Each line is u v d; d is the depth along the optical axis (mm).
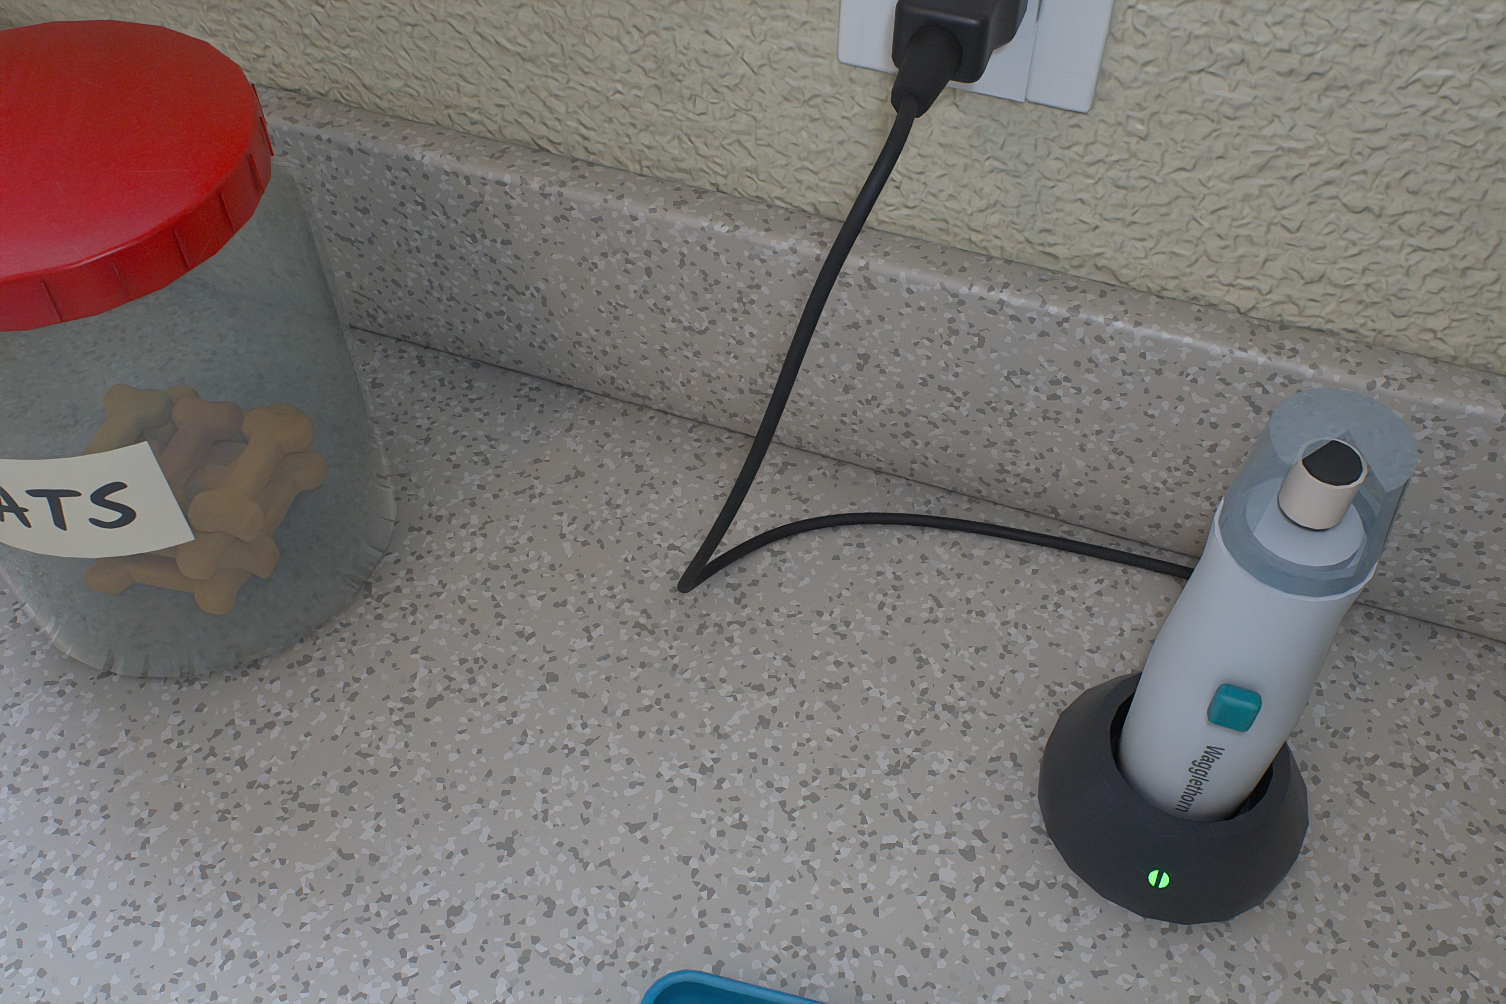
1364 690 417
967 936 367
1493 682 419
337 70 453
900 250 410
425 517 460
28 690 416
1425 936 367
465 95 441
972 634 430
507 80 430
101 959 363
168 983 359
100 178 329
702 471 473
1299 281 382
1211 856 355
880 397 445
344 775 398
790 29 381
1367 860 381
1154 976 360
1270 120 351
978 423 438
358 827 387
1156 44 347
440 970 361
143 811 390
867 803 392
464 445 481
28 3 482
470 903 373
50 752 402
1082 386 411
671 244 428
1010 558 449
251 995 357
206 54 363
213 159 334
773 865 380
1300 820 370
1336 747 404
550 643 427
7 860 381
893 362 431
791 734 407
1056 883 377
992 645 427
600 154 439
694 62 401
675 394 479
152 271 321
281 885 376
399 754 402
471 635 429
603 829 387
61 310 316
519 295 471
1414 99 334
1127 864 362
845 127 398
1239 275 388
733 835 386
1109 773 365
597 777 397
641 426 487
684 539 454
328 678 419
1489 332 373
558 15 406
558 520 459
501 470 473
